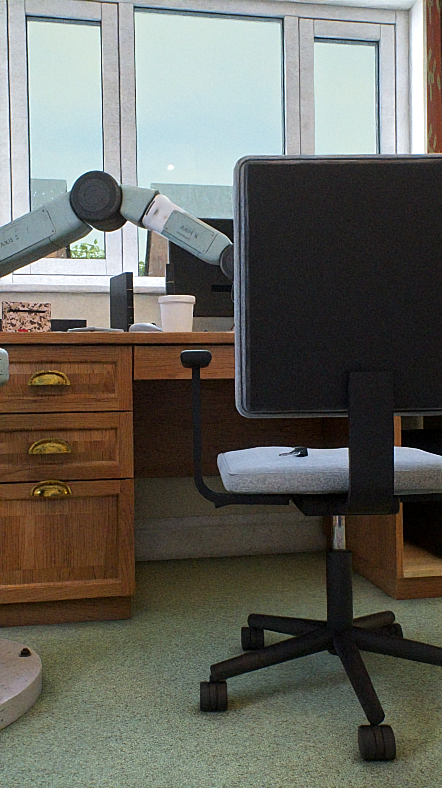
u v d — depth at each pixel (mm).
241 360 1165
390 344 1139
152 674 1480
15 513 1757
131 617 1859
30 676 1365
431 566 1992
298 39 2737
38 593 1763
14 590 1753
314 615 1853
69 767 1120
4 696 1277
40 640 1698
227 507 2559
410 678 1442
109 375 1800
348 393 1133
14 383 1756
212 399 2468
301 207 1115
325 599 1993
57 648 1642
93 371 1790
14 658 1460
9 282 2548
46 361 1771
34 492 1747
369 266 1127
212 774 1092
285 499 1382
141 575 2288
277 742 1187
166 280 2044
